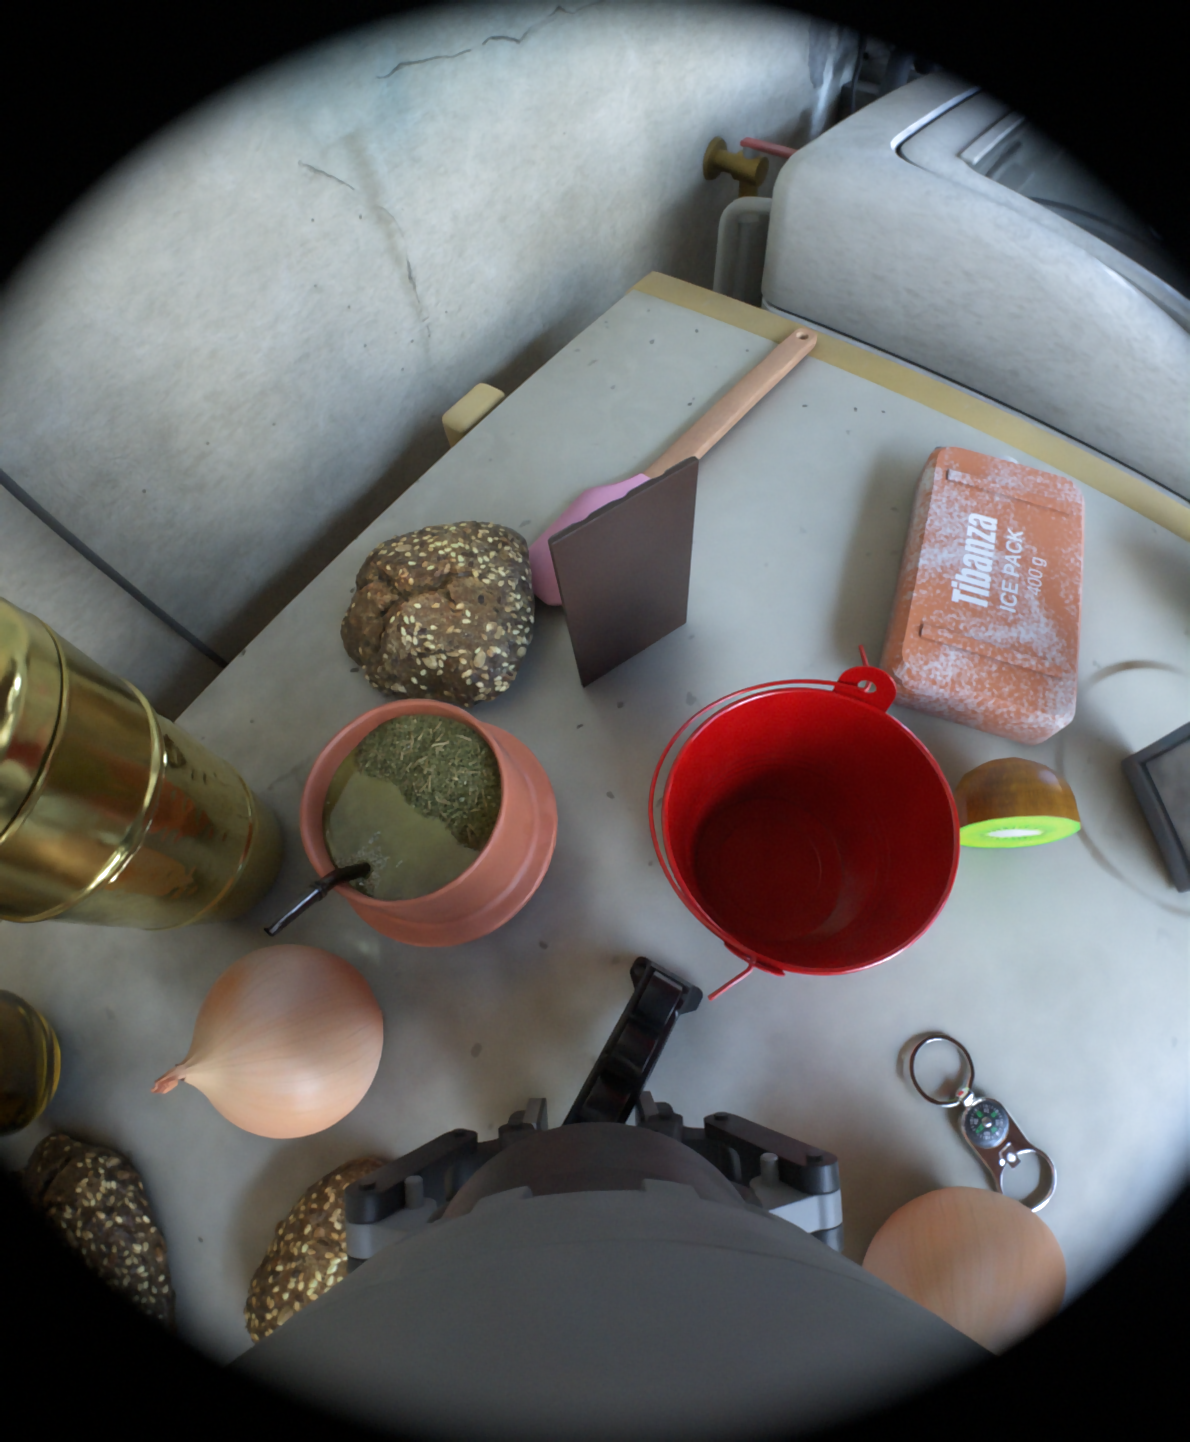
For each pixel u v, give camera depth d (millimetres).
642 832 317
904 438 405
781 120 705
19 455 313
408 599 332
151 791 210
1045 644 305
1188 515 367
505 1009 289
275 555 508
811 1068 270
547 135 472
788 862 303
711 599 367
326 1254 222
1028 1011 270
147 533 407
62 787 173
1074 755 314
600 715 344
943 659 306
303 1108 222
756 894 298
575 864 313
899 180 407
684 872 240
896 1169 251
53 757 169
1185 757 268
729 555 378
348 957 304
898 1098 262
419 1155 184
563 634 366
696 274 767
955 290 439
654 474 393
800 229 475
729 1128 195
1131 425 428
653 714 341
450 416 451
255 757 351
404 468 571
